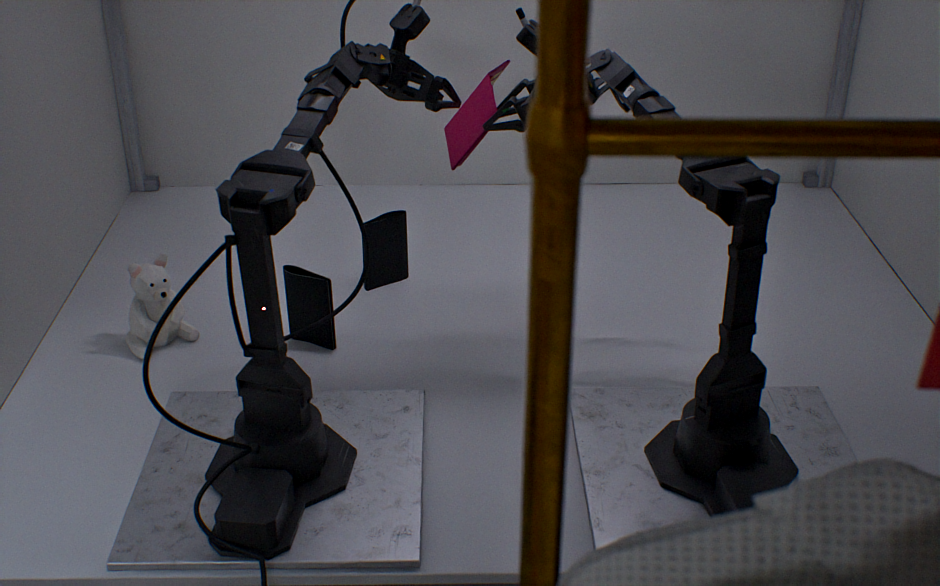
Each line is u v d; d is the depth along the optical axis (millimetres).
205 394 1824
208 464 1663
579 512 1587
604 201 2524
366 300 2125
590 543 1531
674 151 552
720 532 534
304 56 2454
